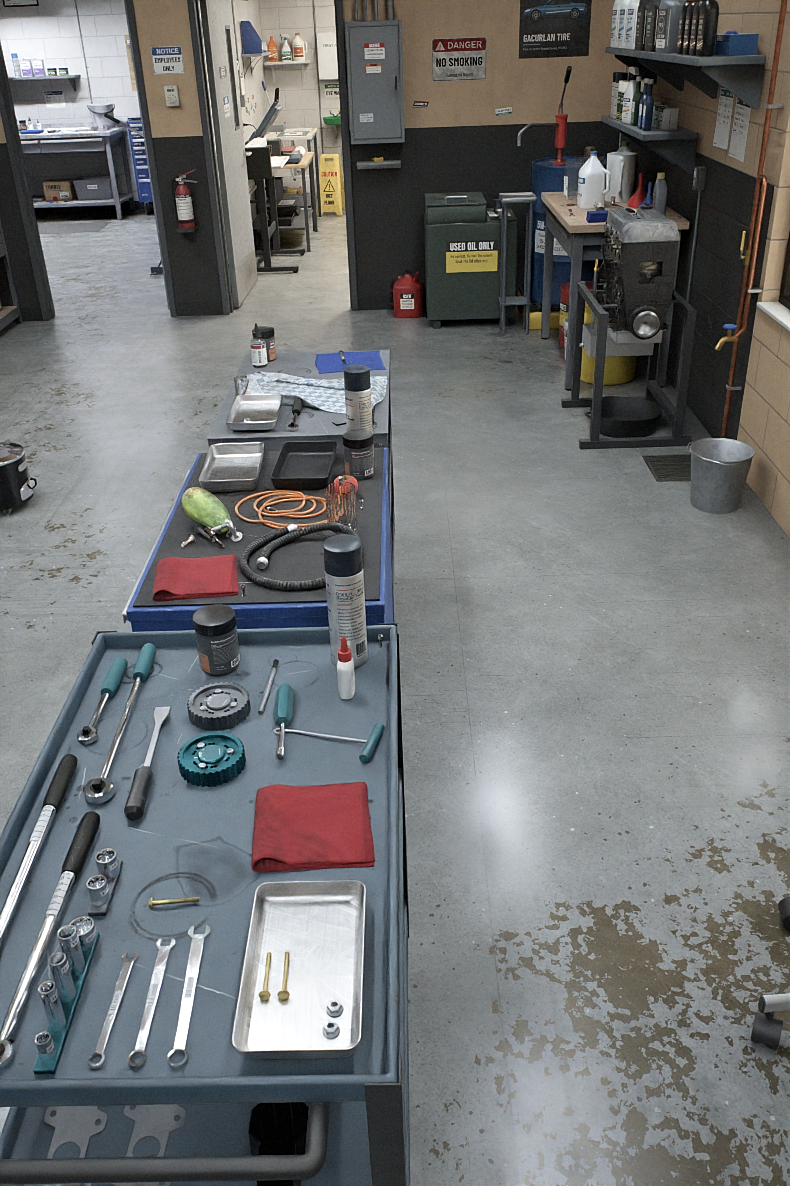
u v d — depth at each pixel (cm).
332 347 651.5
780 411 400.7
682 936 227.0
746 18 427.1
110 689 167.5
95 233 1055.0
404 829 201.1
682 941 225.8
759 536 397.7
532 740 290.4
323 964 118.1
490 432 507.8
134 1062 108.9
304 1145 128.6
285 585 193.9
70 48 1103.4
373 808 142.9
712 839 253.3
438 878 244.9
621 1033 206.0
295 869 132.8
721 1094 193.6
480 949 225.8
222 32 699.5
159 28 644.2
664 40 450.8
